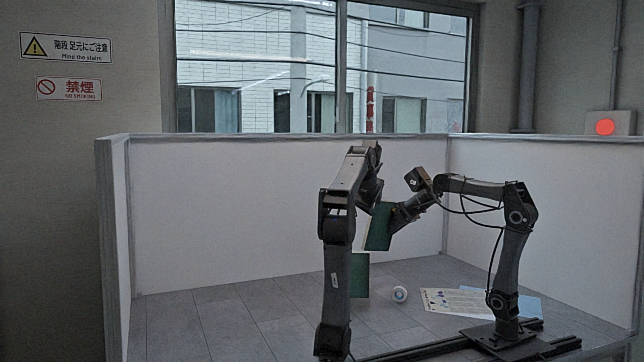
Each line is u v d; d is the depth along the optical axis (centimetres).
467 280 179.7
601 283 143.3
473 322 140.7
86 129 159.3
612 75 203.1
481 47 232.0
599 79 211.9
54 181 157.0
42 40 150.8
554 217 158.9
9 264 154.2
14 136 150.7
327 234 97.5
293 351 121.8
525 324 132.9
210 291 166.3
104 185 68.7
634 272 131.6
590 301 147.2
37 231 156.5
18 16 147.5
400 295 163.2
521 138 169.0
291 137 177.2
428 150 208.1
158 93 167.9
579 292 150.8
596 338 130.2
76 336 165.4
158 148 158.8
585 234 147.9
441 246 217.7
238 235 174.6
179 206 164.1
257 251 178.6
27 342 159.1
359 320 141.7
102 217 69.1
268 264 181.2
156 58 166.2
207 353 120.5
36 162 154.1
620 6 198.8
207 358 117.9
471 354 120.7
